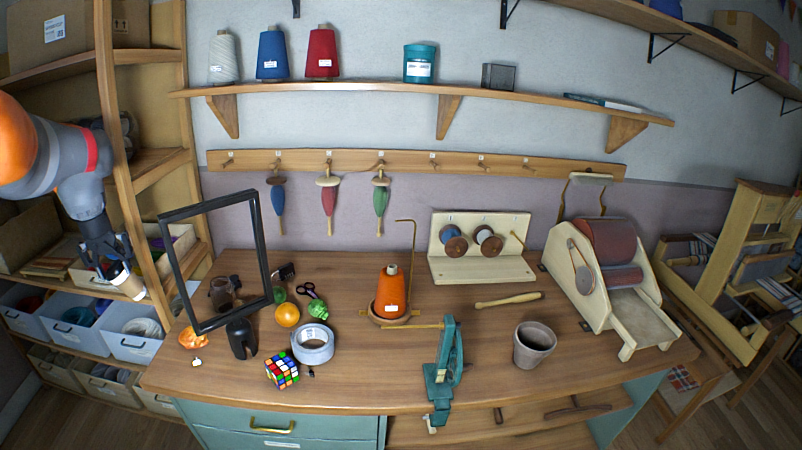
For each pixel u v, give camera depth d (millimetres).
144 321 1125
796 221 822
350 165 1127
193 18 914
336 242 1294
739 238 858
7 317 936
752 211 797
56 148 359
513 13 953
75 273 832
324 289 1063
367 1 934
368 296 1040
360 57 1011
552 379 722
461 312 976
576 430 1174
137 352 992
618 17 886
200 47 959
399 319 910
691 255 1326
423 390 715
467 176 1198
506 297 1041
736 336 812
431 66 874
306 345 834
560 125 1123
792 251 859
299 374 743
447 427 951
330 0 927
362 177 1186
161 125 1034
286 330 880
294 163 1115
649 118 873
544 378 727
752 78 992
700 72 1010
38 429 926
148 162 886
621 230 959
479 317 954
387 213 1249
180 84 958
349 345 844
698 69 1005
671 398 1127
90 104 970
